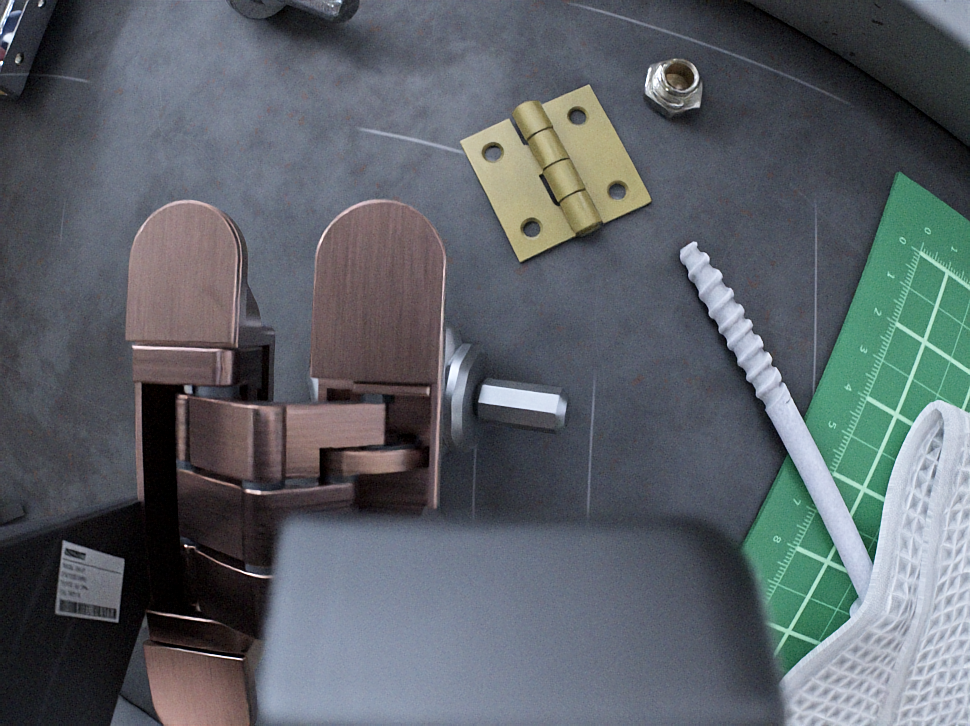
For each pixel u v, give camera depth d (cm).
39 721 8.4
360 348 12.3
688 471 19.5
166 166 19.9
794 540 19.2
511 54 19.2
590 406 19.6
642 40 19.0
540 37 19.1
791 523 19.1
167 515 14.0
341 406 12.4
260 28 19.5
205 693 12.6
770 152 18.9
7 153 20.3
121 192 20.0
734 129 18.9
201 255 12.0
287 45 19.5
